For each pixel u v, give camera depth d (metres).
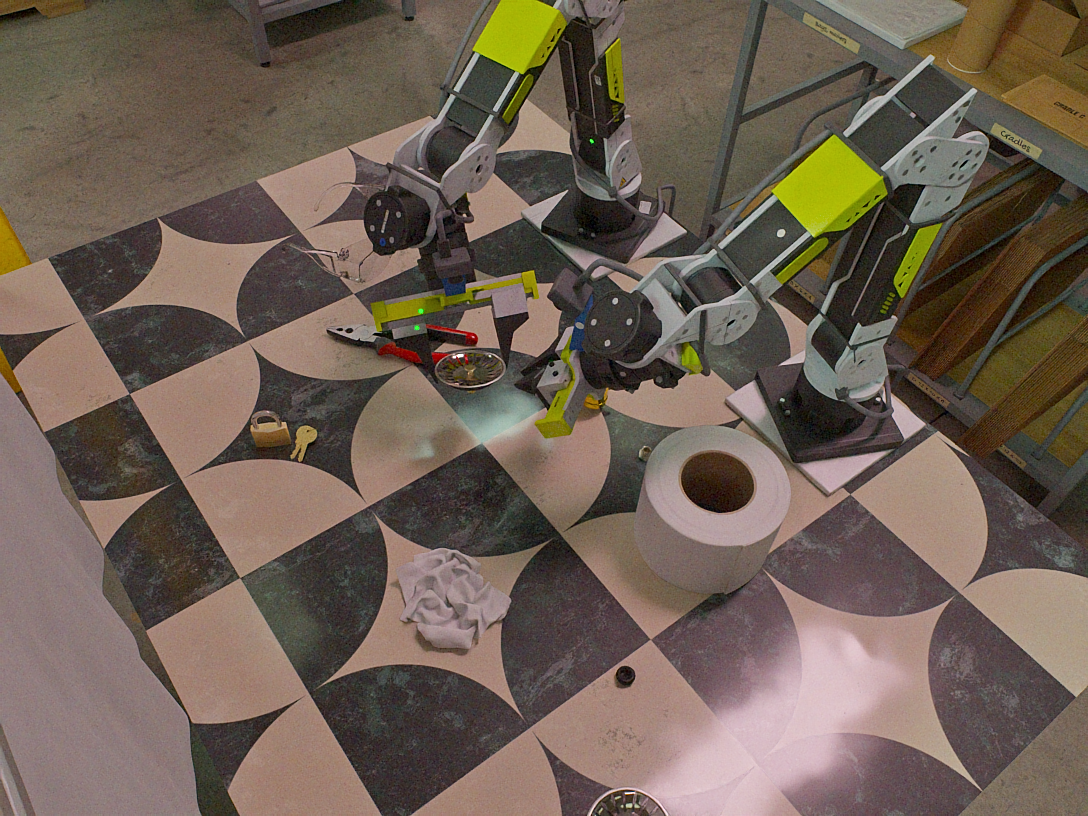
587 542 1.019
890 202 0.869
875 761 0.880
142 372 1.148
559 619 0.959
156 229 1.317
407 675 0.915
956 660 0.948
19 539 0.548
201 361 1.164
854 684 0.927
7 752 0.172
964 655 0.952
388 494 1.049
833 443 1.090
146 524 1.012
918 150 0.765
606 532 1.028
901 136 0.775
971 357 2.281
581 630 0.952
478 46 0.956
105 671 0.643
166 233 1.313
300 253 1.297
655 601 0.977
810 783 0.864
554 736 0.882
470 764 0.863
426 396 1.142
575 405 0.895
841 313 0.986
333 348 1.186
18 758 0.311
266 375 1.153
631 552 1.013
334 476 1.061
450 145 0.944
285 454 1.078
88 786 0.384
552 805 0.843
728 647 0.947
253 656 0.921
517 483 1.065
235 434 1.094
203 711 0.885
